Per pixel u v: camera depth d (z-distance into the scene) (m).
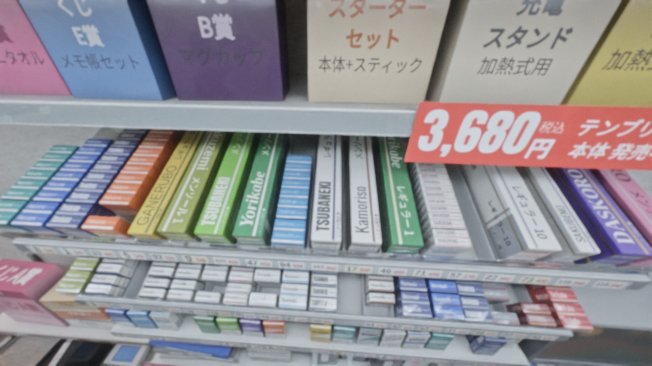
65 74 0.286
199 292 0.493
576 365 0.642
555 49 0.236
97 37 0.259
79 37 0.260
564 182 0.399
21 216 0.386
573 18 0.221
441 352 0.628
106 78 0.284
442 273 0.411
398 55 0.260
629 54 0.238
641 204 0.360
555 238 0.331
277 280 0.489
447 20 0.264
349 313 0.539
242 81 0.282
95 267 0.530
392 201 0.388
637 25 0.225
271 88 0.286
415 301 0.461
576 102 0.268
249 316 0.551
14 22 0.271
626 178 0.390
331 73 0.274
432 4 0.233
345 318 0.531
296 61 0.524
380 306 0.528
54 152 0.472
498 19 0.227
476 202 0.441
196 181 0.420
